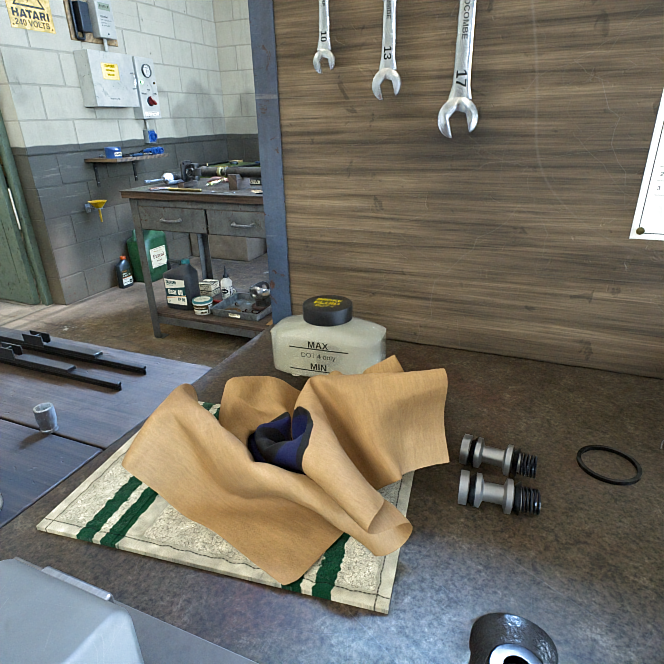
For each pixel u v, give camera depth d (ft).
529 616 0.929
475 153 1.679
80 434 1.734
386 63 1.611
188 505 1.188
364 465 1.209
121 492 1.251
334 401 1.233
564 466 1.320
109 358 2.205
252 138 15.615
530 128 1.587
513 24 1.498
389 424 1.153
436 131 1.700
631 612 0.932
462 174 1.721
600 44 1.436
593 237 1.638
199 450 1.171
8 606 0.692
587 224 1.630
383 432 1.139
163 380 2.083
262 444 1.193
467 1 1.465
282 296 2.205
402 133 1.746
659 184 1.509
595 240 1.639
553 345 1.828
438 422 1.210
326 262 2.065
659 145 1.472
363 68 1.714
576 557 1.050
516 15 1.487
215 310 8.957
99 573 1.041
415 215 1.841
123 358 2.287
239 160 15.384
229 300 9.489
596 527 1.124
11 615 0.678
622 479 1.268
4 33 9.184
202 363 8.396
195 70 14.155
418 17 1.589
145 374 2.136
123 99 11.433
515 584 0.993
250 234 7.713
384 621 0.927
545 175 1.622
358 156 1.839
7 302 11.550
